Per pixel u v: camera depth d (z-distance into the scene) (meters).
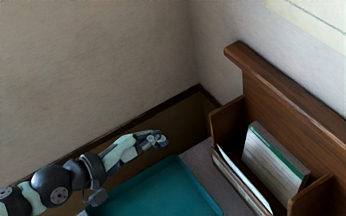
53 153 1.153
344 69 0.632
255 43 0.846
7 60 0.906
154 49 1.112
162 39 1.105
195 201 1.053
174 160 1.150
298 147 0.872
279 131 0.918
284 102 0.756
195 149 1.179
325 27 0.622
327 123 0.688
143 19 1.031
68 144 1.162
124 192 1.110
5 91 0.951
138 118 1.239
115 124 1.213
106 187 1.378
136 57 1.096
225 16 0.910
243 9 0.823
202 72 1.225
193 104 1.349
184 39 1.147
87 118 1.139
